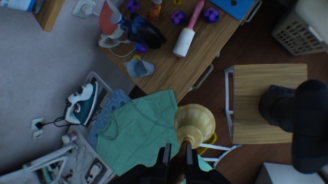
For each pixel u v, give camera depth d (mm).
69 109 649
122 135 715
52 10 278
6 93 447
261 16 1143
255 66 600
